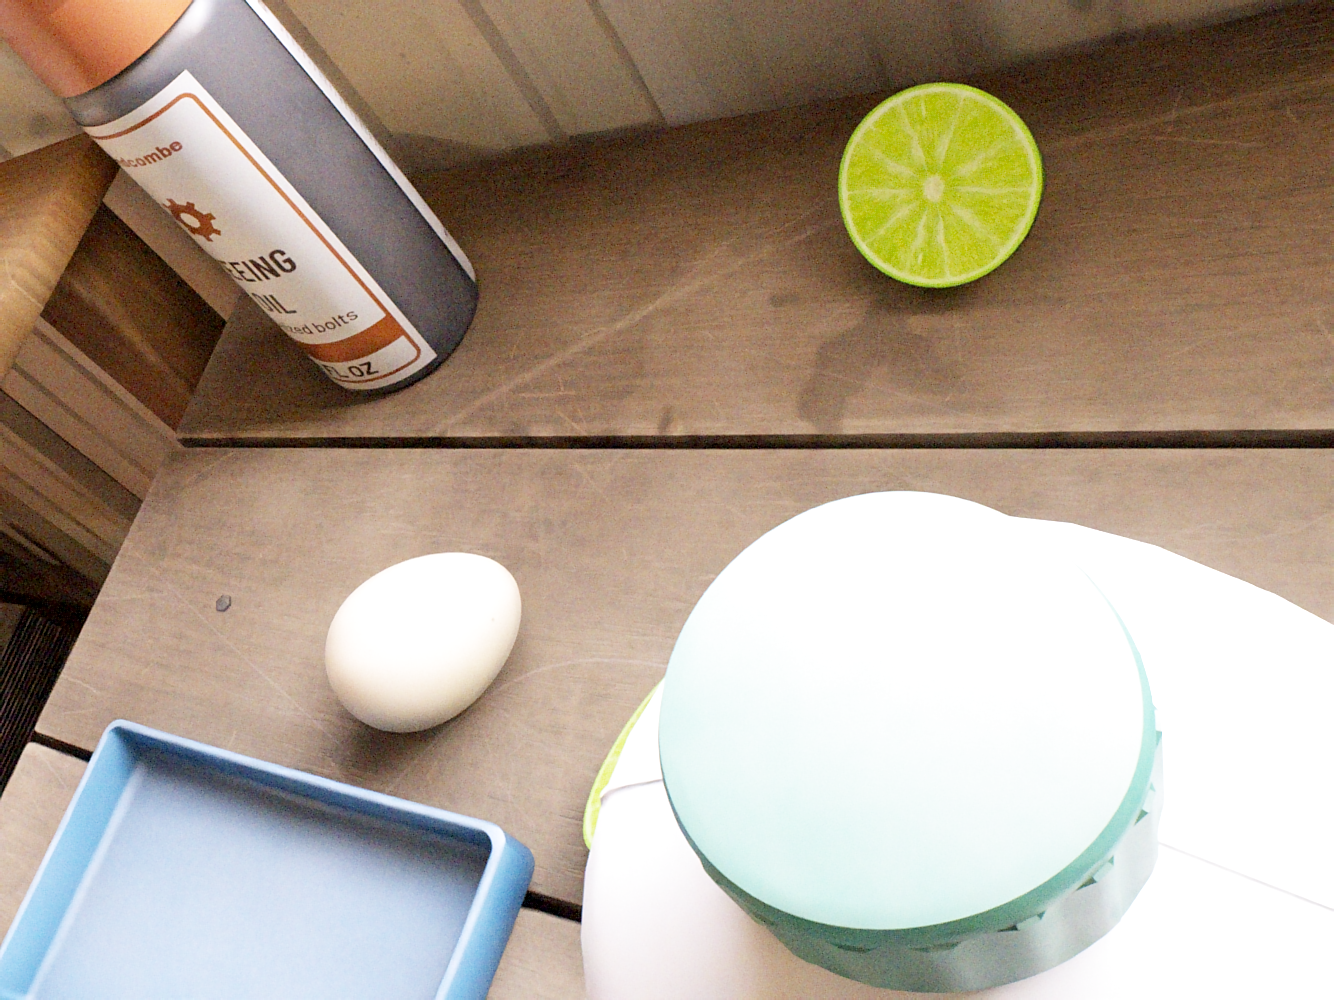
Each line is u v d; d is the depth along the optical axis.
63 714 0.409
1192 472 0.183
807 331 0.271
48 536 1.286
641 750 0.091
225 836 0.320
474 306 0.370
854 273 0.268
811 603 0.059
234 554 0.393
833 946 0.050
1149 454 0.191
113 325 0.561
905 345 0.247
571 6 0.358
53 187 0.512
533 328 0.349
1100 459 0.197
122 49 0.294
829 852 0.050
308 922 0.282
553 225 0.368
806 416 0.259
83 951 0.331
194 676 0.373
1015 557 0.051
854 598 0.057
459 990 0.228
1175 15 0.245
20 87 0.552
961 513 0.054
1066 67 0.247
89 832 0.349
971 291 0.239
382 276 0.346
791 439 0.262
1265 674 0.058
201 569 0.401
